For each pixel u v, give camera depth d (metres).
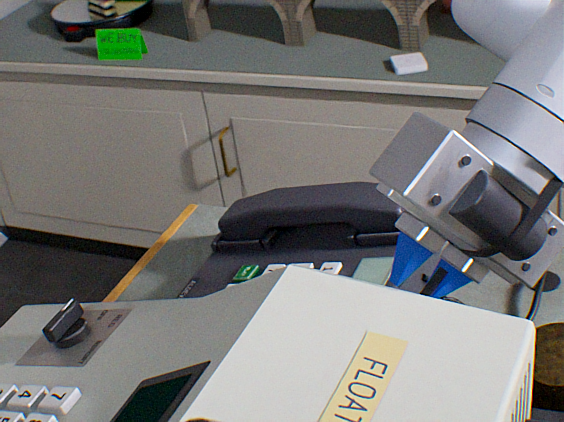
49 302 2.429
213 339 0.513
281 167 2.129
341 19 2.225
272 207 0.844
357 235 0.806
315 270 0.541
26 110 2.379
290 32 2.111
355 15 2.236
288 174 2.131
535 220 0.548
